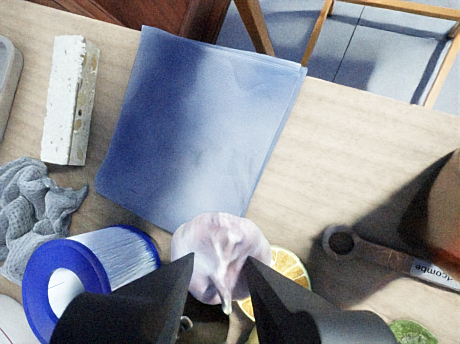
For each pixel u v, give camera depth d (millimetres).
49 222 321
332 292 237
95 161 327
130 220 309
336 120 238
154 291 87
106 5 785
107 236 266
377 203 226
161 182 287
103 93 325
